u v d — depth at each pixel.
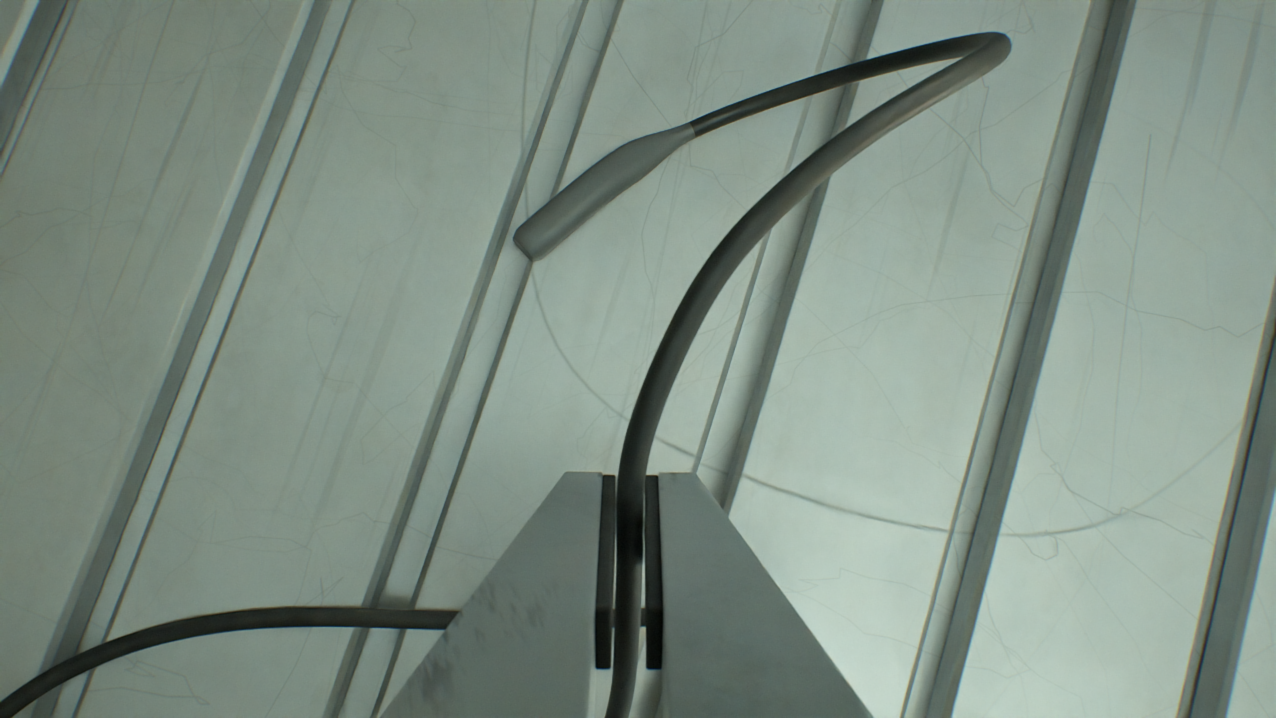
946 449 0.234
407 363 0.230
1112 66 0.251
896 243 0.241
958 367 0.237
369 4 0.242
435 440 0.240
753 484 0.231
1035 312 0.249
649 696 0.235
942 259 0.241
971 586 0.234
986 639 0.229
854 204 0.241
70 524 0.221
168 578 0.221
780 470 0.231
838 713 0.107
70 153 0.233
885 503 0.232
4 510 0.221
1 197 0.231
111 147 0.234
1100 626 0.230
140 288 0.230
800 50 0.246
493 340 0.244
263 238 0.233
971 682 0.227
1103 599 0.231
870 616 0.228
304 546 0.223
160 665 0.218
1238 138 0.249
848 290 0.238
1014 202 0.244
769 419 0.233
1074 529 0.233
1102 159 0.246
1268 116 0.250
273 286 0.231
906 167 0.243
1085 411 0.237
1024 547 0.232
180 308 0.229
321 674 0.220
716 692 0.110
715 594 0.126
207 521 0.223
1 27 0.236
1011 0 0.251
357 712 0.231
